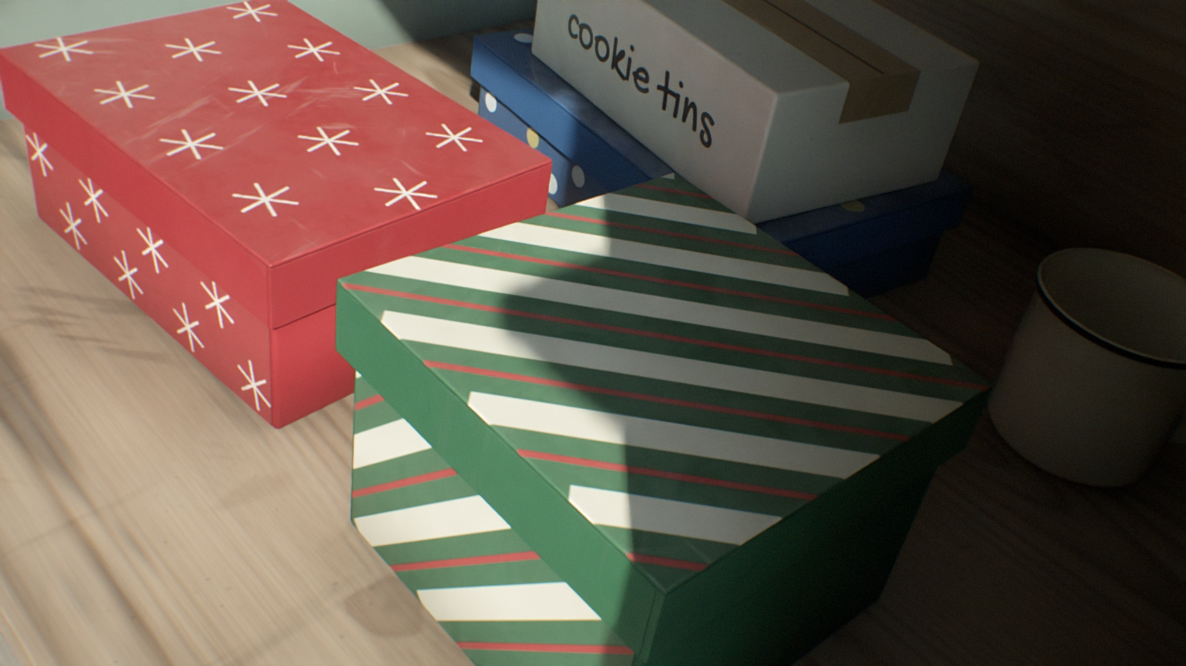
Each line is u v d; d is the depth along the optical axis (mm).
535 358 361
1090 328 573
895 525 417
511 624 370
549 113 633
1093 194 691
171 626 392
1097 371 496
